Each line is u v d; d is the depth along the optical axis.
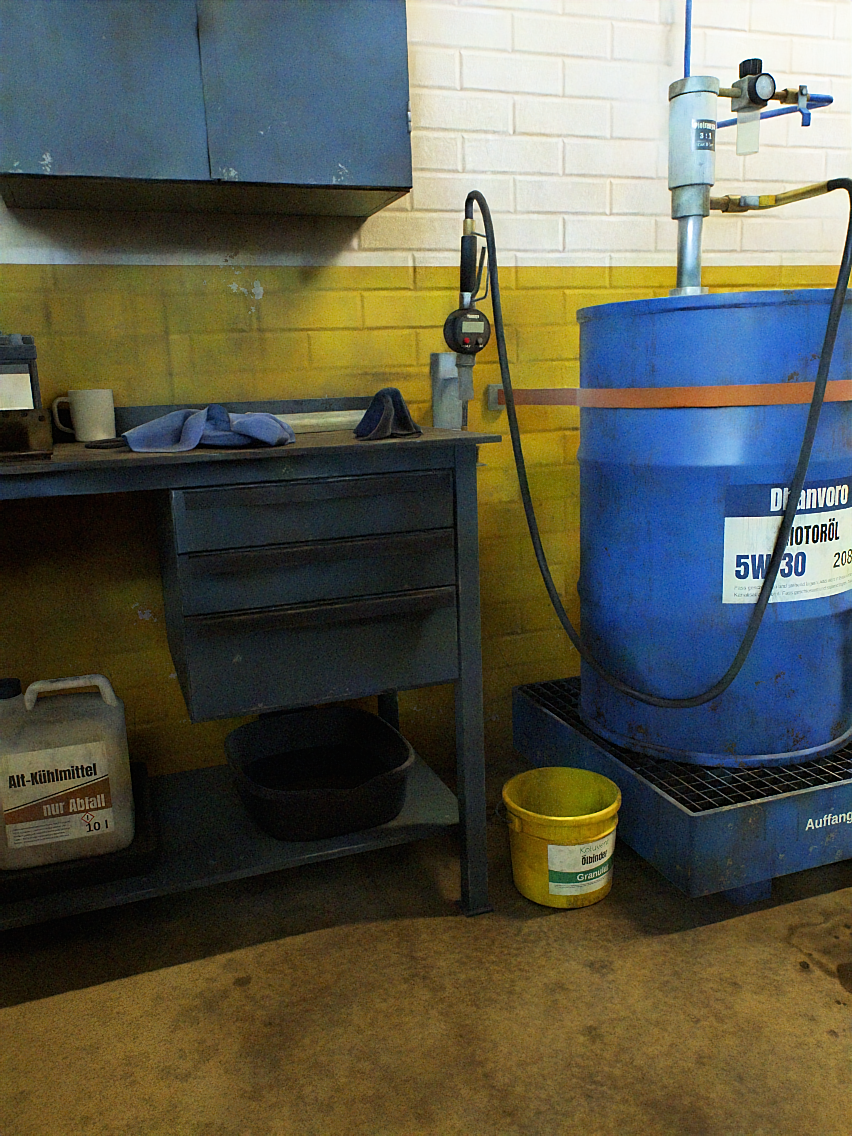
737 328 1.600
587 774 1.839
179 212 1.860
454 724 2.289
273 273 1.949
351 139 1.664
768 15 2.233
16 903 1.507
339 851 1.633
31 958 1.626
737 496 1.658
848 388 1.650
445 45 1.987
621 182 2.181
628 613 1.799
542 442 2.232
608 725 1.903
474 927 1.659
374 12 1.639
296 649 1.497
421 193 2.025
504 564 2.257
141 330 1.882
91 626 1.952
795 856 1.679
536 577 2.293
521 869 1.734
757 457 1.637
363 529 1.499
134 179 1.565
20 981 1.565
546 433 2.232
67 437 1.843
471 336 1.973
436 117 2.007
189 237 1.881
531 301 2.158
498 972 1.534
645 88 2.159
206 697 1.461
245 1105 1.278
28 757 1.566
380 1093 1.289
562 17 2.063
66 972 1.582
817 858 1.698
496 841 1.958
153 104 1.546
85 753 1.593
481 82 2.027
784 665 1.722
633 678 1.824
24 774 1.570
